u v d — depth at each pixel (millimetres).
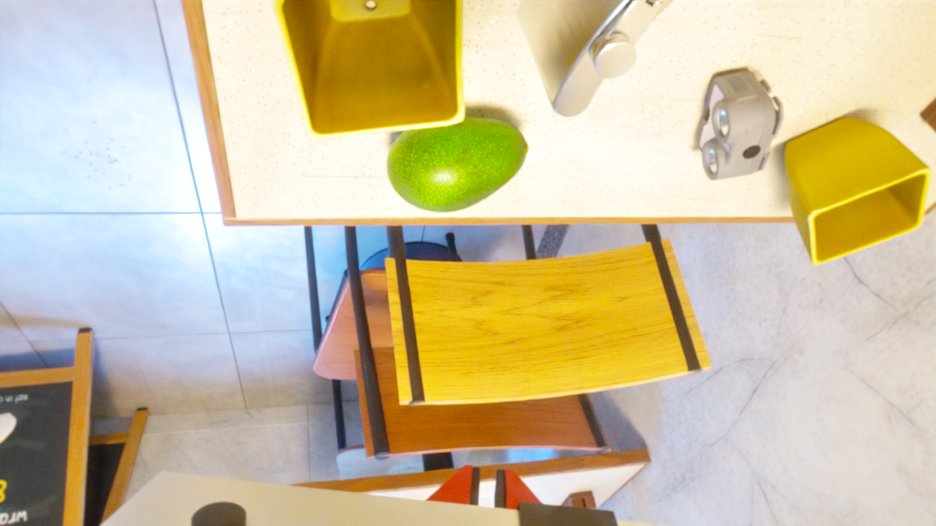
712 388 1072
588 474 1243
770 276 928
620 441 1404
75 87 1208
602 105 475
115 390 2140
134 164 1380
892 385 735
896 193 526
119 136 1314
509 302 820
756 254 957
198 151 1379
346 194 508
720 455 1054
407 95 359
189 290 1766
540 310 821
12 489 1667
